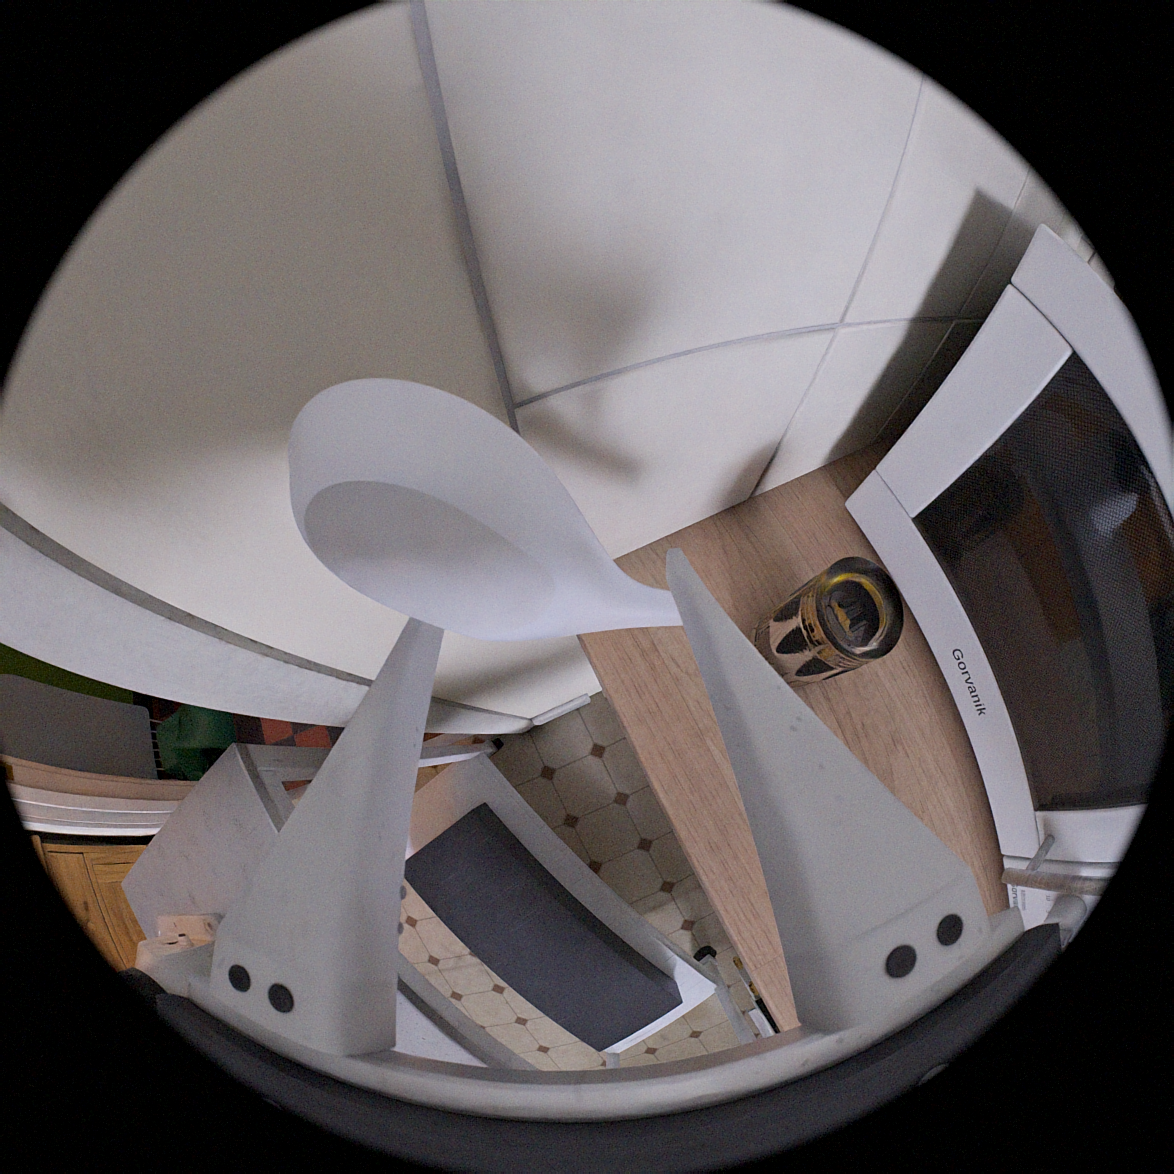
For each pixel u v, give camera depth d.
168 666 0.113
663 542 0.266
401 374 0.093
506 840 0.719
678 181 0.063
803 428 0.210
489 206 0.058
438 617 0.075
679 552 0.096
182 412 0.062
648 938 0.668
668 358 0.124
